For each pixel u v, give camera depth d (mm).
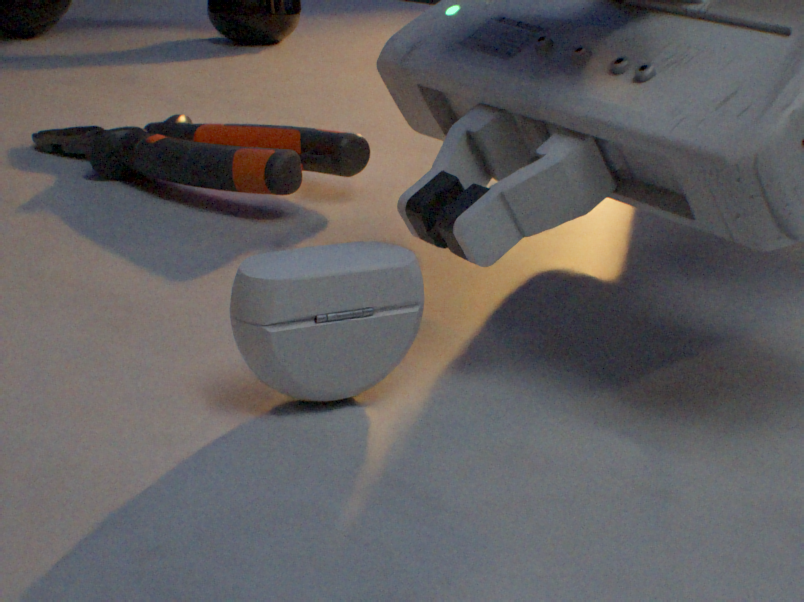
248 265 450
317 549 380
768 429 455
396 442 441
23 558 371
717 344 521
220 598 356
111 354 501
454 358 504
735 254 619
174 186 698
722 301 564
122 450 431
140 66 969
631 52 471
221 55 1010
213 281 573
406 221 489
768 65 430
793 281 588
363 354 458
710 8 469
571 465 429
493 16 535
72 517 392
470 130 496
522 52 504
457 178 481
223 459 428
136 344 510
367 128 816
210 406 462
